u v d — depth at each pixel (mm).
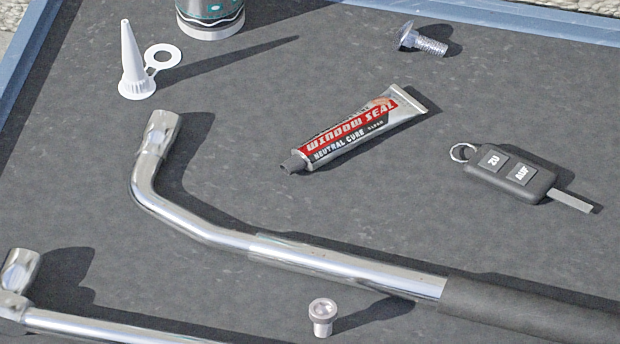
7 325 1151
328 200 1232
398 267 1173
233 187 1238
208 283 1195
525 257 1206
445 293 1157
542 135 1263
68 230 1218
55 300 1187
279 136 1262
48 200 1232
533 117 1271
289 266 1183
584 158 1252
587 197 1234
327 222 1222
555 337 1149
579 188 1238
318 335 1169
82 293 1190
